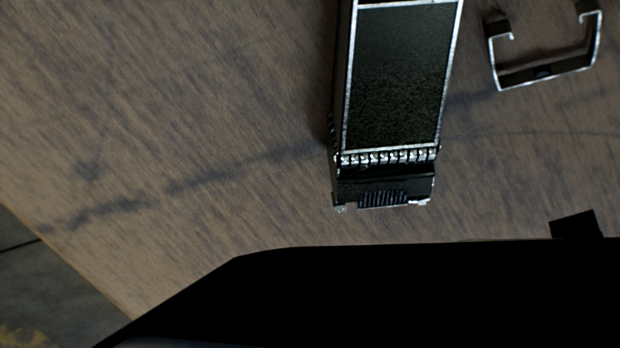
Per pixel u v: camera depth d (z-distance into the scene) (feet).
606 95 0.672
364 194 0.656
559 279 0.217
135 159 0.664
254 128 0.656
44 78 0.603
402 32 0.561
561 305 0.207
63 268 6.458
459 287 0.235
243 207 0.712
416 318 0.230
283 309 0.267
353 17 0.548
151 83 0.617
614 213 0.769
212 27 0.591
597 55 0.644
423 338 0.220
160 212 0.705
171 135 0.652
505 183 0.727
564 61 0.639
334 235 0.747
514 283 0.225
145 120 0.639
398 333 0.227
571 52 0.639
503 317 0.213
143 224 0.713
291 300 0.270
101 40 0.588
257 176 0.690
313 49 0.613
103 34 0.585
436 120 0.616
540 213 0.757
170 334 0.284
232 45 0.603
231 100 0.636
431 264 0.253
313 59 0.619
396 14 0.551
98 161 0.661
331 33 0.605
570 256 0.225
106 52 0.595
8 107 0.617
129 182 0.679
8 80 0.601
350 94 0.591
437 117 0.614
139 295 0.773
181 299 0.311
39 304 6.710
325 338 0.240
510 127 0.684
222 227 0.725
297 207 0.719
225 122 0.649
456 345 0.211
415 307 0.235
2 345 7.012
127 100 0.625
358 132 0.616
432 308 0.231
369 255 0.275
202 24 0.588
